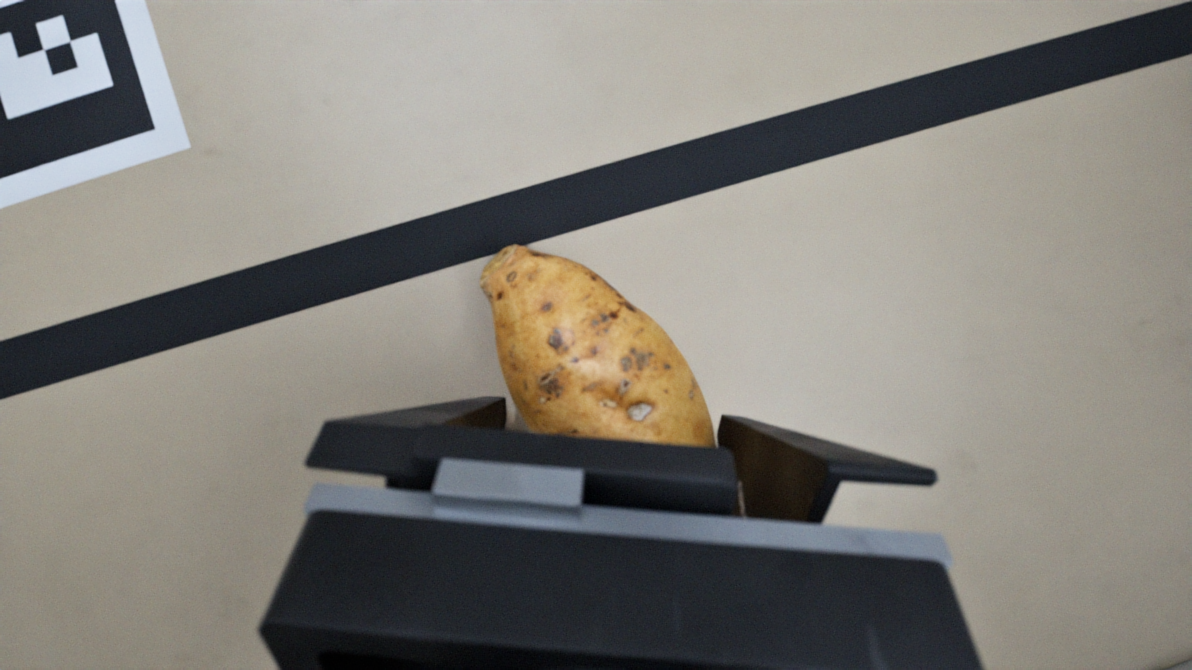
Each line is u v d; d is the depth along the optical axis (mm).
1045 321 239
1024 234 239
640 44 232
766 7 234
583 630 88
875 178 236
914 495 238
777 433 155
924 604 92
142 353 224
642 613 90
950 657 87
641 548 98
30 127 222
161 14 224
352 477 228
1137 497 242
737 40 233
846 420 236
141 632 225
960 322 238
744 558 97
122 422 225
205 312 225
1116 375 241
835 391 236
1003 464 239
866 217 236
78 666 224
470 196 229
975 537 239
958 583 239
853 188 236
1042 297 239
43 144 222
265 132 226
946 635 89
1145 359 241
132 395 225
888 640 88
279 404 227
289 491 227
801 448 126
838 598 93
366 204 228
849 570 96
